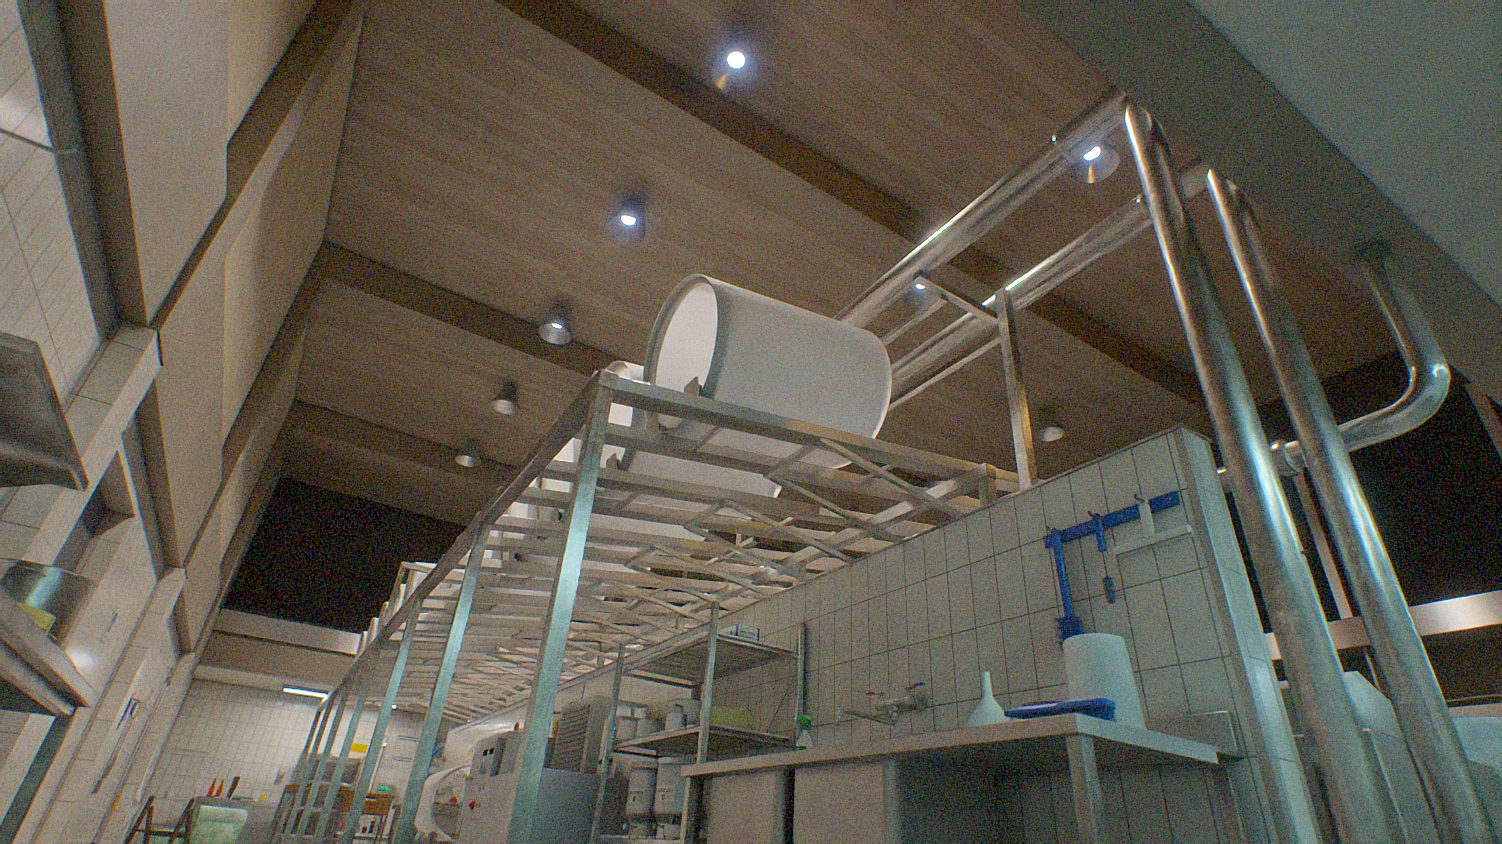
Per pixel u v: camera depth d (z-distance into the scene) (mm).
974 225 3008
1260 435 1796
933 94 5497
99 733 5035
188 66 2387
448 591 4465
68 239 2273
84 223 2336
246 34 3119
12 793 3885
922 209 6441
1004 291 3306
